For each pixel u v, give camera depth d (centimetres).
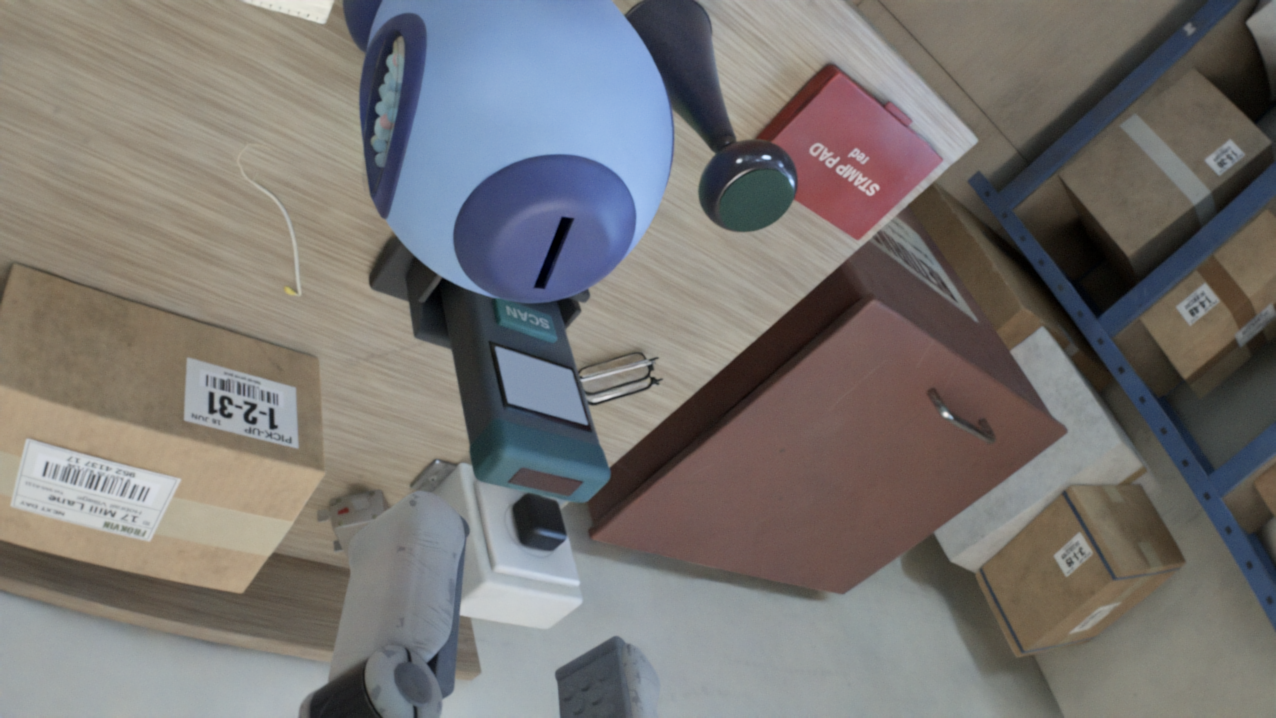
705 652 116.3
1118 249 175.5
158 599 64.2
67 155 44.3
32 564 57.2
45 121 42.3
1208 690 167.7
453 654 12.3
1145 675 179.4
